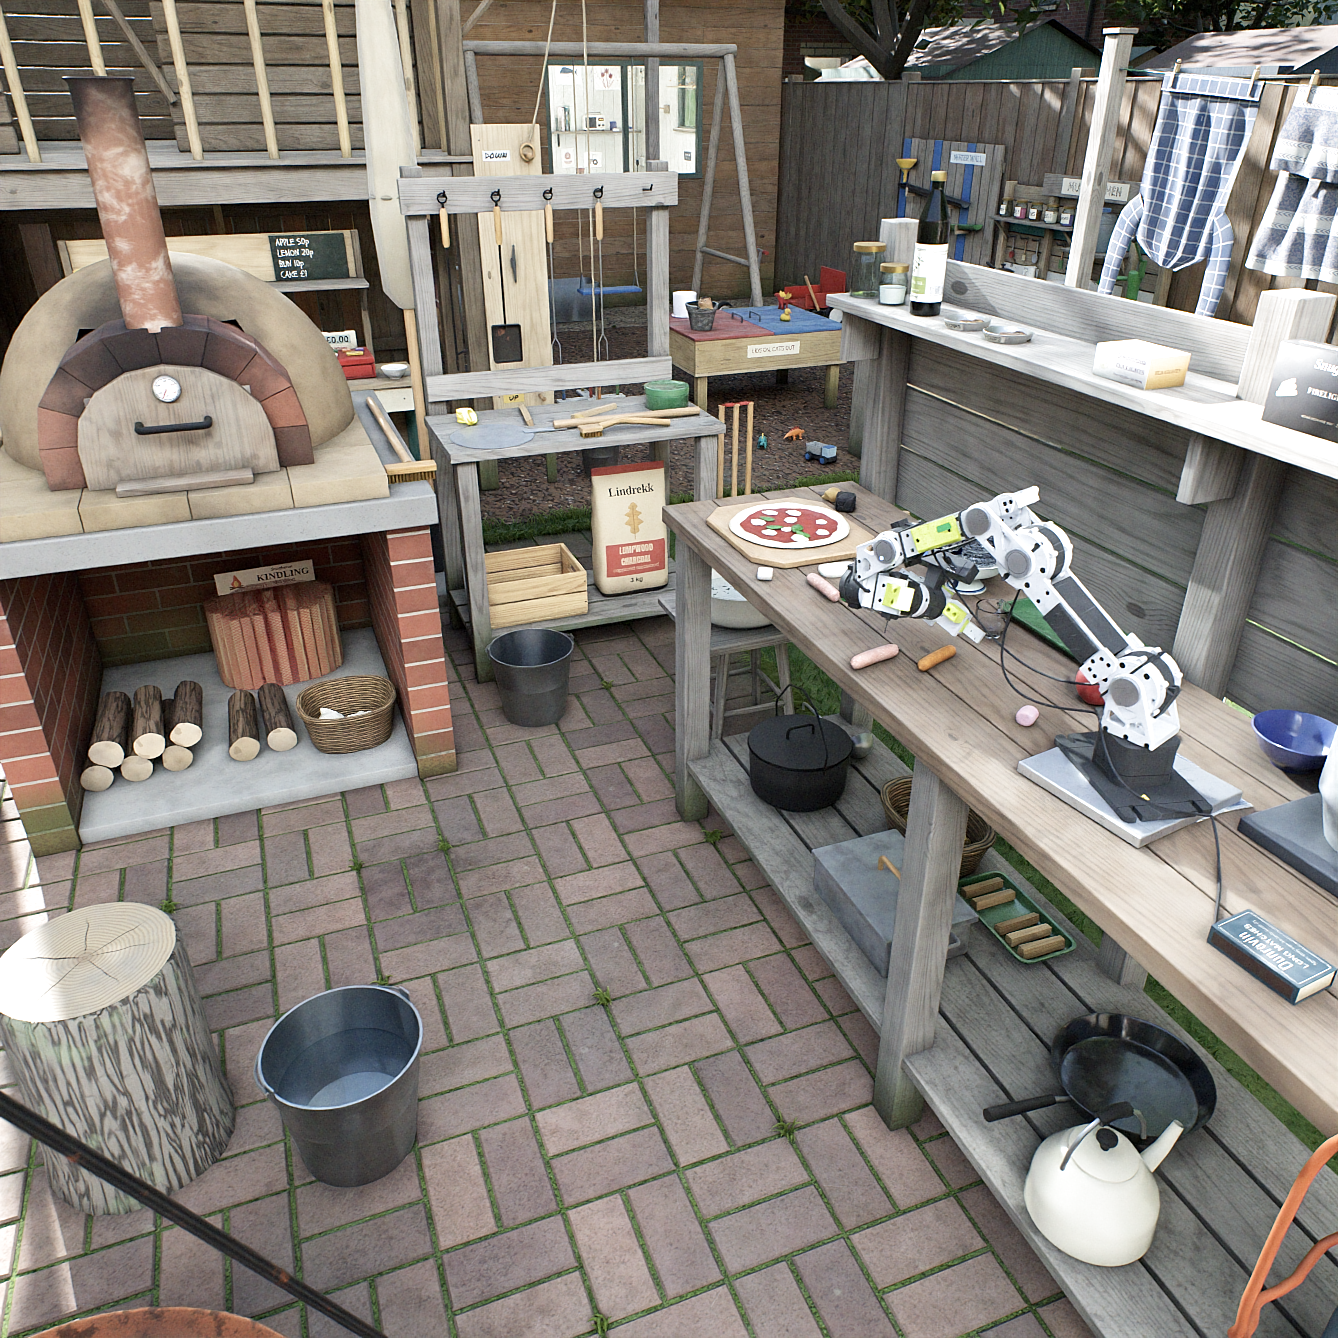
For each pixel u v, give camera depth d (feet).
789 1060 7.282
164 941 6.194
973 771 5.195
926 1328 5.726
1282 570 5.588
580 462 18.954
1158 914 4.299
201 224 20.349
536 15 28.200
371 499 8.829
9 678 8.484
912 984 6.200
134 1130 6.129
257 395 8.624
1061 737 5.284
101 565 8.236
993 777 5.150
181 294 8.851
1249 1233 5.502
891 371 8.363
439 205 10.846
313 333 9.751
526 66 28.653
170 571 11.720
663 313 12.283
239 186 14.549
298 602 12.112
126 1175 3.285
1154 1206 5.336
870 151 27.974
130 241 7.854
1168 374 5.550
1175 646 6.051
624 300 32.343
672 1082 7.122
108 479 8.404
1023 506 5.115
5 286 19.535
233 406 8.498
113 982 5.912
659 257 11.984
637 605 12.421
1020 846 4.827
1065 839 4.726
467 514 10.975
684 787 9.467
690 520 8.213
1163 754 4.838
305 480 8.640
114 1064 5.897
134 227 7.825
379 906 8.662
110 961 6.054
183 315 8.696
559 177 11.142
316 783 9.944
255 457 8.726
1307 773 5.176
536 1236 6.174
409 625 9.513
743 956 8.160
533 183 11.076
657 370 12.471
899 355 8.326
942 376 8.025
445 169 15.368
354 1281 5.967
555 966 8.069
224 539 8.481
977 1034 6.644
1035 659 6.212
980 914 7.596
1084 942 7.359
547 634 11.352
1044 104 21.956
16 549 7.972
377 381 15.110
